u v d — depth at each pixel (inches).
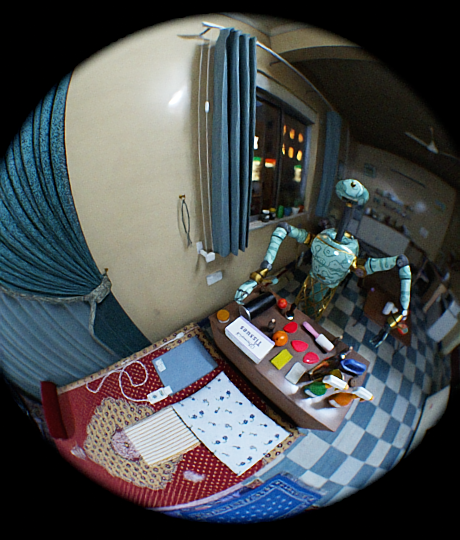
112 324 27.54
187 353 36.54
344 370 20.50
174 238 35.27
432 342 29.39
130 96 10.55
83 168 13.79
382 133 50.41
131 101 11.53
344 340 52.43
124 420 17.72
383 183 96.50
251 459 12.82
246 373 30.11
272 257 25.40
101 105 8.15
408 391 19.16
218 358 36.43
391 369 33.28
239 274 61.48
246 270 63.46
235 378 31.91
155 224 30.22
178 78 12.54
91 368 27.57
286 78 22.17
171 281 40.84
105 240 23.73
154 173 24.20
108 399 20.83
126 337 32.55
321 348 25.46
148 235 30.30
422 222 70.54
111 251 25.67
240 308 31.96
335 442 18.48
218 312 32.28
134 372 29.81
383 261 17.92
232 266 55.93
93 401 18.19
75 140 9.28
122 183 20.95
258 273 24.92
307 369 22.33
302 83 25.64
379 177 97.17
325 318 63.48
